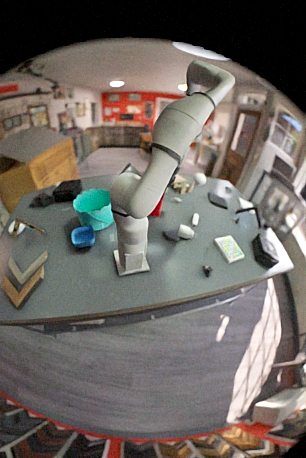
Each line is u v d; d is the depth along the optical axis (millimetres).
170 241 638
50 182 1616
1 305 477
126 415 877
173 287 532
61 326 1018
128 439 635
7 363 1007
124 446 538
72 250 610
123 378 1057
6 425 322
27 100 768
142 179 253
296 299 1183
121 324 1043
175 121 165
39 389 934
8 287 498
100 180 923
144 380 1048
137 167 2908
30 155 1103
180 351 1166
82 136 2121
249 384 908
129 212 306
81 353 1152
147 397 968
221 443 394
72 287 528
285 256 638
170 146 204
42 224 701
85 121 3043
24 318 460
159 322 1301
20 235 669
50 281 538
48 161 1397
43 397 897
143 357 1150
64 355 1131
